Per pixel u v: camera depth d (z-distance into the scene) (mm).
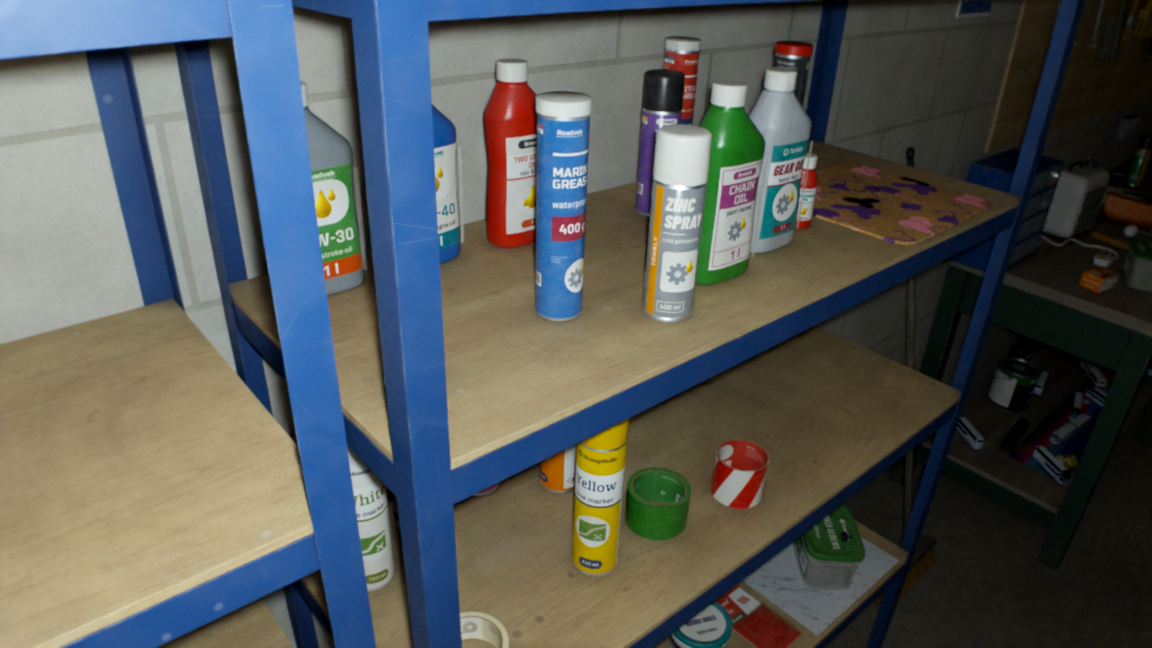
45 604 478
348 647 625
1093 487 2252
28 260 772
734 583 1098
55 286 799
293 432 1068
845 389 1495
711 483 1215
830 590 1600
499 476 672
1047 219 2500
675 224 800
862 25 1606
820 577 1591
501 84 936
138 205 804
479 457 647
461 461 634
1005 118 2274
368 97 478
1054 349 3285
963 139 2158
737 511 1177
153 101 795
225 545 533
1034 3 2113
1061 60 1175
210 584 517
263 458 620
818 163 1439
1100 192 2469
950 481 2799
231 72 836
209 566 515
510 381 735
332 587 589
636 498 1106
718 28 1320
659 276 833
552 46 1107
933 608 2265
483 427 669
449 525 650
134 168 788
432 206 517
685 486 1133
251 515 561
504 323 838
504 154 961
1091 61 2611
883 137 1845
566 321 846
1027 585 2350
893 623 2213
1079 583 2359
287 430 1061
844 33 1574
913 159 1995
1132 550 2491
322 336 500
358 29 463
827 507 1227
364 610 621
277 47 412
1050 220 2493
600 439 943
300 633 1146
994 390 2861
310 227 465
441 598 679
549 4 519
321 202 832
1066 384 3028
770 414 1411
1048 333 2234
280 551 546
